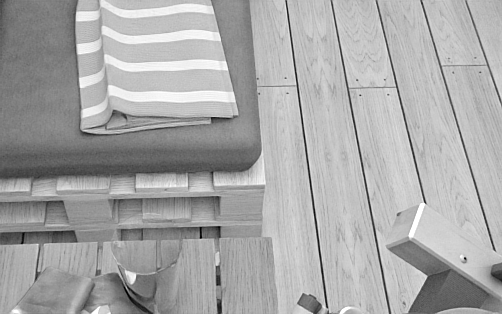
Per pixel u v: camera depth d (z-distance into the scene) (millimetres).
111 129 1534
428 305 405
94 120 1532
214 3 1777
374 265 1846
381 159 2044
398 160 2043
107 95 1524
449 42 2325
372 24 2364
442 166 2035
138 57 1620
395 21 2375
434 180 2006
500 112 2159
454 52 2300
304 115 2130
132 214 1773
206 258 1047
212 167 1610
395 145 2074
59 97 1584
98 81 1597
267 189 1972
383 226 1915
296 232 1896
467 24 2377
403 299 1793
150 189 1631
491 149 2076
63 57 1647
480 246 413
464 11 2413
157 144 1545
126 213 1774
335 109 2147
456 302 404
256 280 1029
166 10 1721
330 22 2364
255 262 1046
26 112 1561
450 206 1958
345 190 1978
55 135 1534
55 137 1532
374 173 2014
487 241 1897
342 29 2346
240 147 1562
